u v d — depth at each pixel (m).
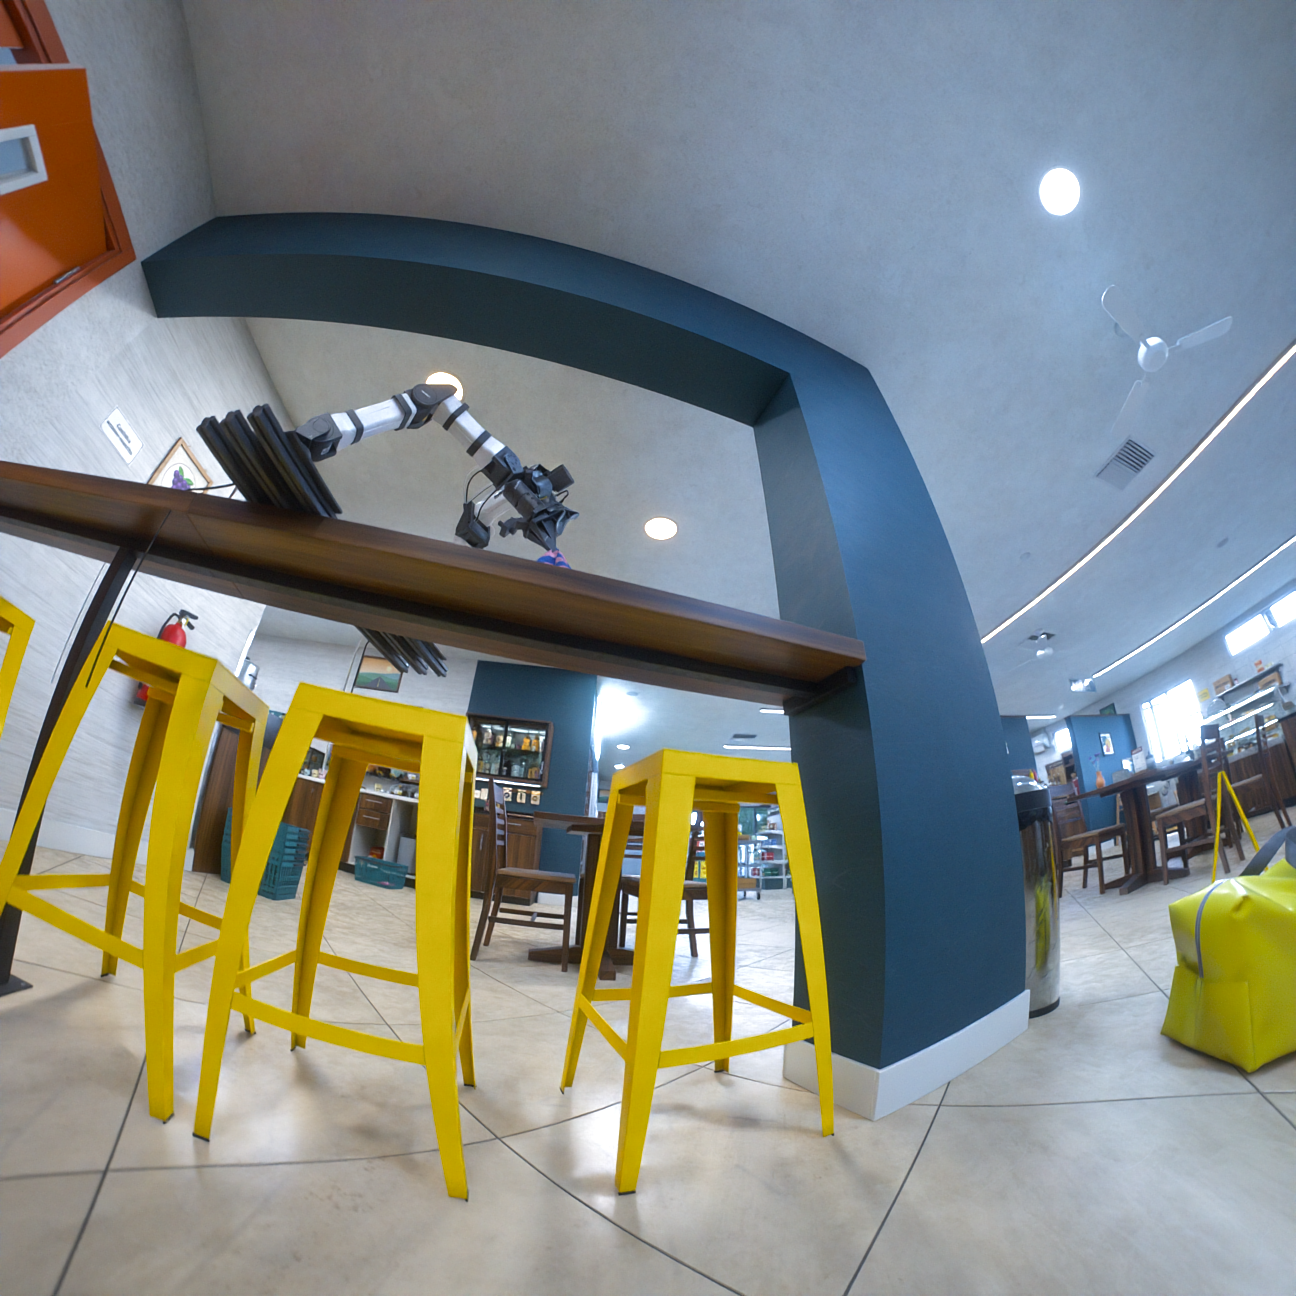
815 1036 0.582
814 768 1.051
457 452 2.621
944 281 1.468
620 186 1.312
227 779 1.930
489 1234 0.231
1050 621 3.933
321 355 1.906
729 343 1.492
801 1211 0.286
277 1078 0.410
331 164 1.023
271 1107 0.327
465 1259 0.183
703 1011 1.291
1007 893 0.836
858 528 1.211
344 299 1.234
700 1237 0.256
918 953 0.696
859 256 1.470
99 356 0.789
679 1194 0.352
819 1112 0.565
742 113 1.002
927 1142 0.376
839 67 0.760
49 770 0.316
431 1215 0.239
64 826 0.783
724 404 1.710
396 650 1.163
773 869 8.024
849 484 1.306
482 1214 0.265
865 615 1.051
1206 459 1.682
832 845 0.917
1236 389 1.155
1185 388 1.360
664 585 3.859
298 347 1.830
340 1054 0.594
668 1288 0.173
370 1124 0.397
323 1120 0.357
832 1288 0.149
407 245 1.203
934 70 0.662
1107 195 0.781
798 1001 0.836
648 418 2.393
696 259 1.592
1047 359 1.634
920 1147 0.370
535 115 1.020
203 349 1.375
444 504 3.046
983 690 1.120
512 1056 0.823
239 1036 0.476
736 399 1.684
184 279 0.925
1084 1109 0.283
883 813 0.816
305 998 0.604
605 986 1.568
